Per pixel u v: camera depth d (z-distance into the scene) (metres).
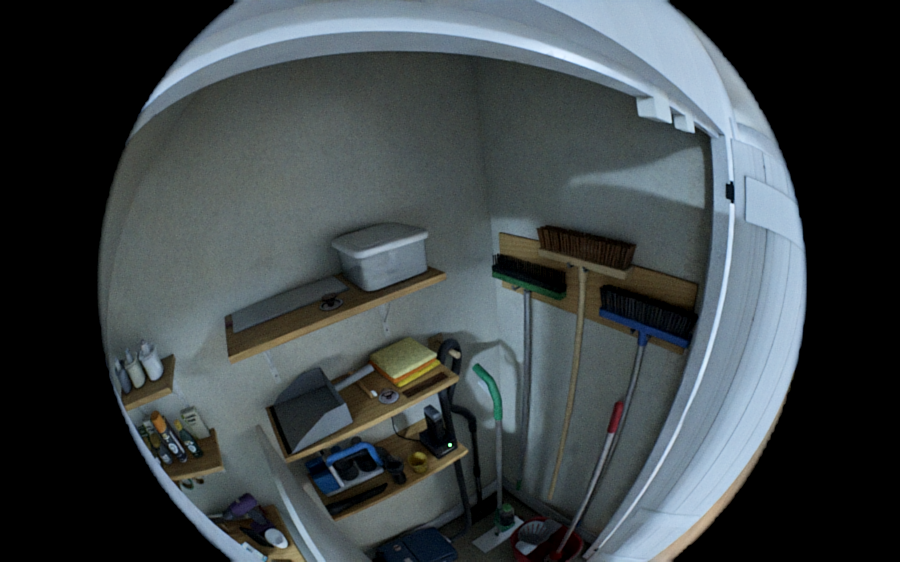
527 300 1.149
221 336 0.765
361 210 0.950
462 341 1.324
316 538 0.572
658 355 0.840
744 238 0.441
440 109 1.009
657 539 0.768
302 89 0.732
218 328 0.756
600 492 1.174
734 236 0.461
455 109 1.042
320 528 0.738
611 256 0.816
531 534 1.345
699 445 0.619
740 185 0.411
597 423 1.111
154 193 0.536
